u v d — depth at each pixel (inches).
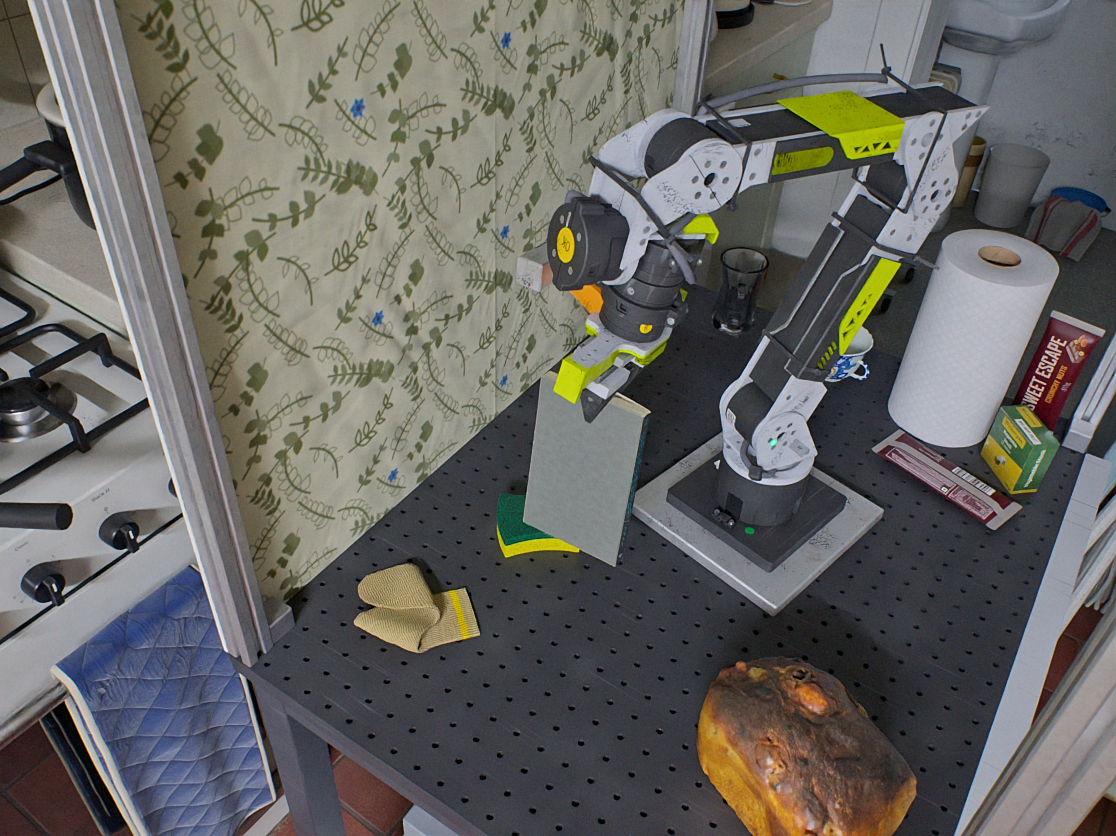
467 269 39.10
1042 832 16.57
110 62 21.34
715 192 27.87
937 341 43.10
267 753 54.17
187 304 25.81
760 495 38.61
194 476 28.78
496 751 32.75
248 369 30.48
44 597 35.63
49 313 45.43
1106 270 118.23
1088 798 15.57
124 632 37.56
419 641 35.96
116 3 22.08
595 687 34.84
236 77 25.73
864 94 31.27
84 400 40.64
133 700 39.06
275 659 35.29
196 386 27.29
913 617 37.80
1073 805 15.83
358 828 61.21
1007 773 17.36
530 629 36.79
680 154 27.08
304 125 28.48
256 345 30.37
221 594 33.03
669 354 50.72
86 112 21.61
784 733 29.48
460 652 35.80
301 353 32.36
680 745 33.16
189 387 27.40
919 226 33.17
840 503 40.83
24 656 36.78
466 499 41.96
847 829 27.98
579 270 27.84
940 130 30.38
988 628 37.51
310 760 39.69
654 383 48.76
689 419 46.67
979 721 34.29
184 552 41.87
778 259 98.86
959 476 43.34
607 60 42.17
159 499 39.68
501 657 35.70
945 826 31.24
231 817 48.62
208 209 26.65
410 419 39.85
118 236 24.02
